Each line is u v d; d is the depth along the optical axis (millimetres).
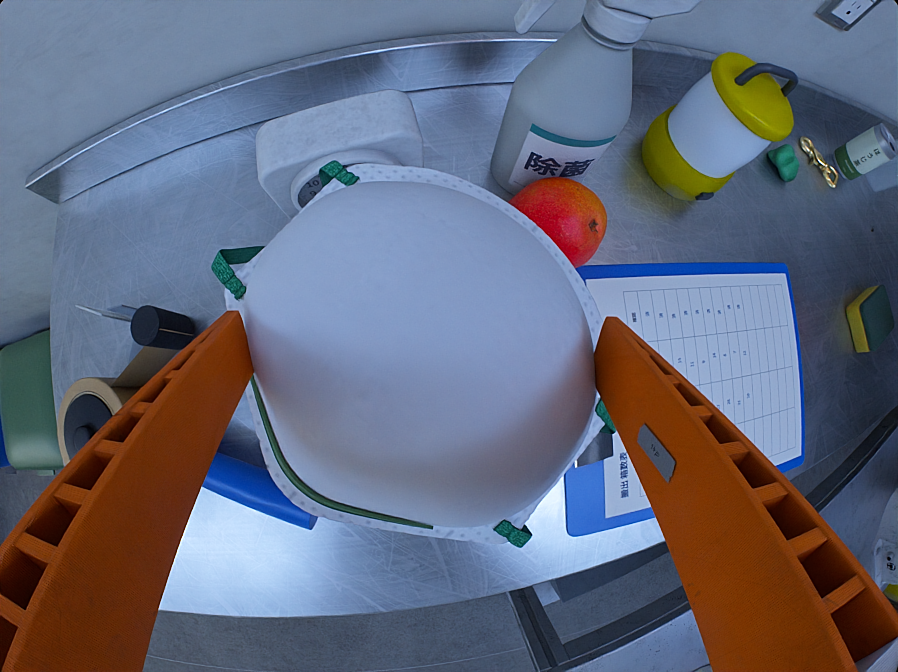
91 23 139
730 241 327
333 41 255
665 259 320
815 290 330
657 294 312
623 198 324
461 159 319
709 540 54
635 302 310
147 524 51
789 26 220
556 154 240
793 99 330
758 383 310
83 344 284
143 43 183
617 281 311
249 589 273
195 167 307
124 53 182
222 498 281
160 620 997
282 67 258
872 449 394
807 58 260
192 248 299
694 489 61
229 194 306
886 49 184
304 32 236
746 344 313
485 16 255
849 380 324
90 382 231
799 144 353
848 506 363
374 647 1046
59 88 173
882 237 353
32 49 122
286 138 215
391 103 221
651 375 79
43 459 534
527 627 436
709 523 55
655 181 324
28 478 1004
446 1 234
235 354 93
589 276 311
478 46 275
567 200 243
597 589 1102
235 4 187
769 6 202
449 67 298
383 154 233
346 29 245
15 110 159
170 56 208
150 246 297
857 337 319
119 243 296
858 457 403
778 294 321
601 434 292
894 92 255
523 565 288
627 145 330
